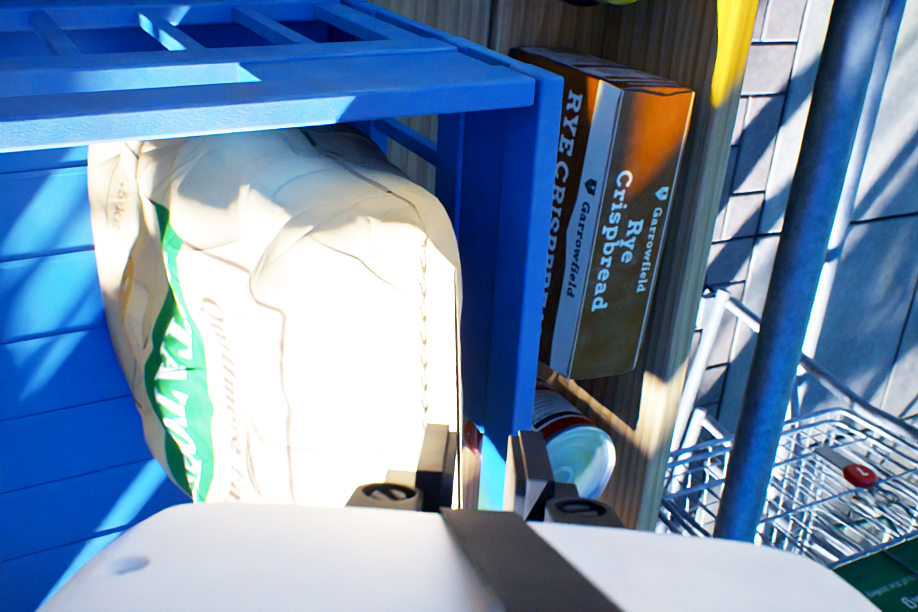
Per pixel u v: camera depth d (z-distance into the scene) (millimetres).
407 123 611
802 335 798
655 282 603
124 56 362
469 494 768
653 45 612
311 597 97
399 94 339
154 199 401
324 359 314
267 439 342
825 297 1765
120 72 351
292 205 323
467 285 451
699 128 585
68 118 290
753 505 863
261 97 317
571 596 87
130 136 300
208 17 488
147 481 609
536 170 381
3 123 282
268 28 446
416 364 291
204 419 406
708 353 1825
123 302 462
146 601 97
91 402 570
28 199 508
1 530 574
